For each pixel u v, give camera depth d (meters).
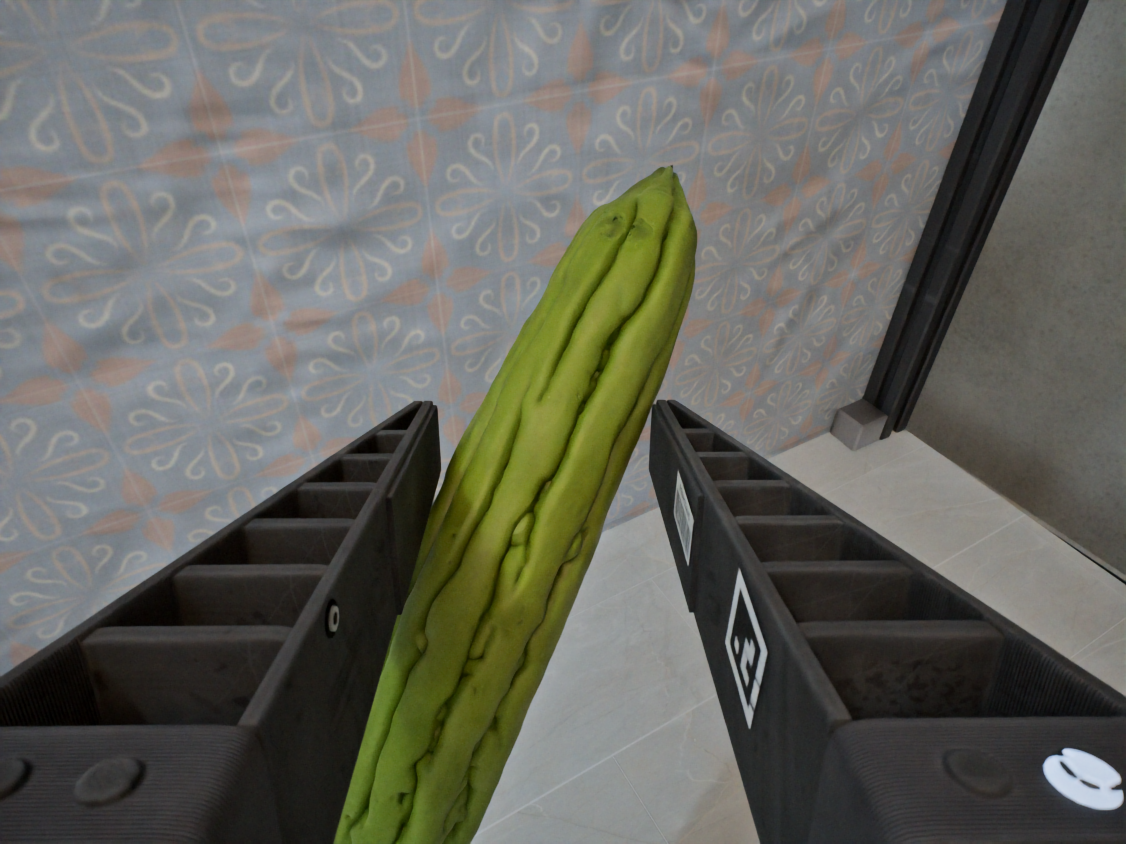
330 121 0.266
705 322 0.440
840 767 0.061
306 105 0.259
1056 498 1.576
